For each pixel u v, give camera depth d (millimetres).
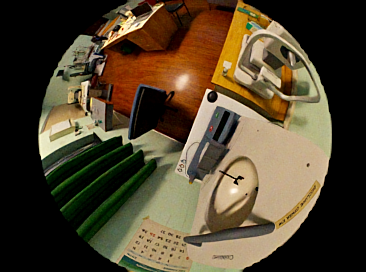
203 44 860
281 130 112
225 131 357
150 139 1140
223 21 487
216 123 402
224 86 440
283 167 81
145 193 479
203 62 989
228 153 380
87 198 157
